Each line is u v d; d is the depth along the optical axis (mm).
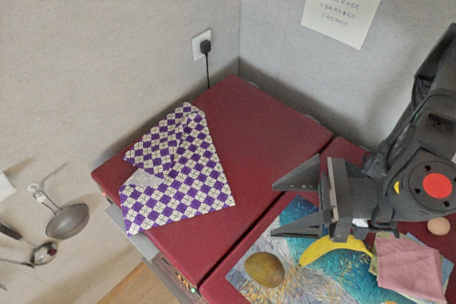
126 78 838
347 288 657
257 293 654
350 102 956
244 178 837
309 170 440
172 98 1037
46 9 593
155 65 893
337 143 910
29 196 813
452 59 451
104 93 810
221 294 655
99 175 848
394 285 637
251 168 857
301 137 925
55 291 1152
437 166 312
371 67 834
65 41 655
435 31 676
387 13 722
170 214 769
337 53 883
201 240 730
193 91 1105
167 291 1561
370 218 392
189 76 1040
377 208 376
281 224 751
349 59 867
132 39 782
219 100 1030
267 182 828
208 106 1012
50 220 897
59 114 743
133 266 1551
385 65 803
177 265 697
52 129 752
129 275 1568
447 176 307
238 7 1030
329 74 948
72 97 744
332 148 898
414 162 322
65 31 643
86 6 647
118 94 849
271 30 1004
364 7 750
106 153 944
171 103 1048
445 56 475
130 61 816
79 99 762
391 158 405
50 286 1110
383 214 378
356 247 689
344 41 842
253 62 1163
